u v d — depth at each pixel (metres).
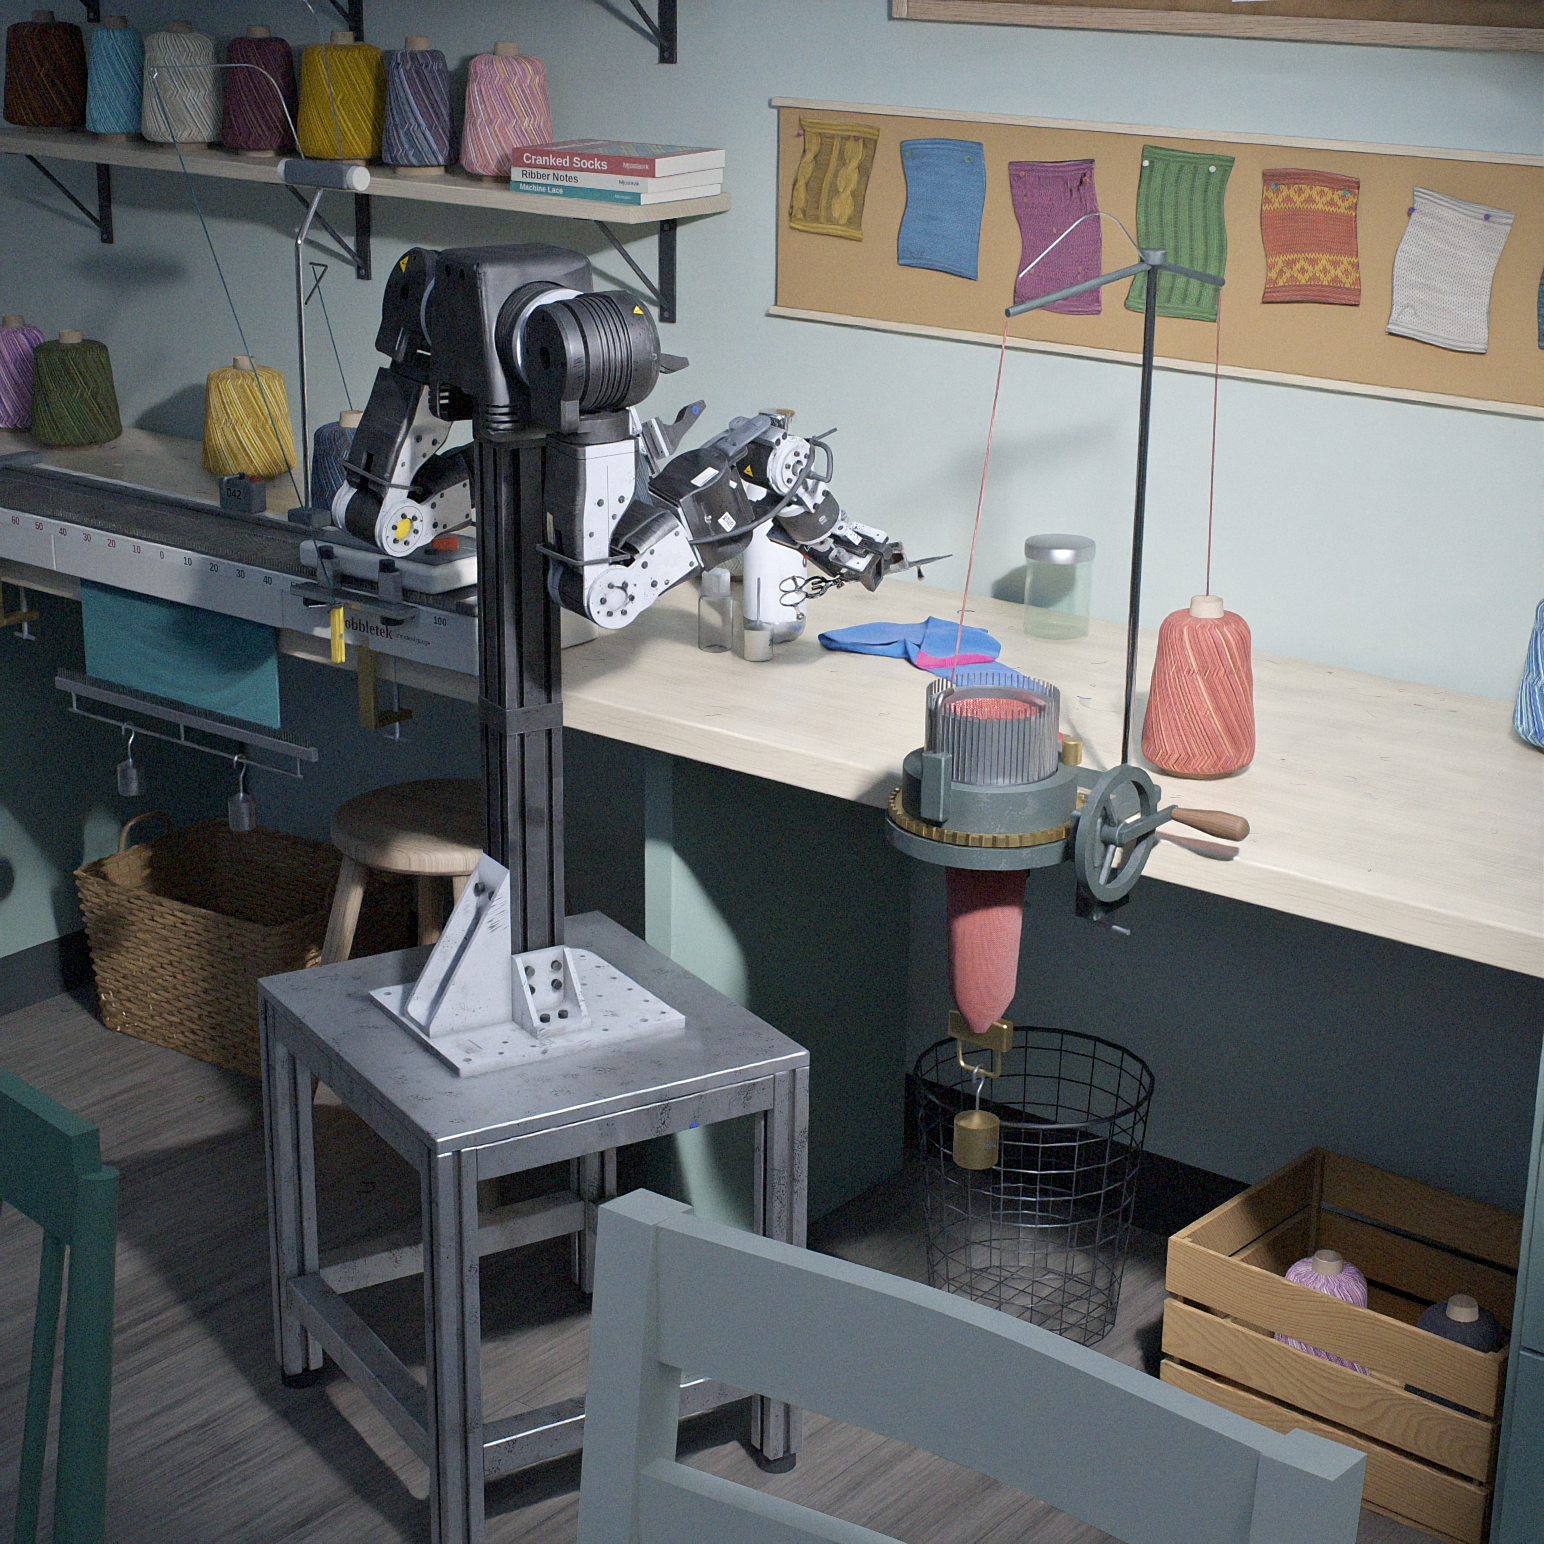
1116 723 2.839
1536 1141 2.410
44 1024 3.973
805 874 3.260
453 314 2.591
